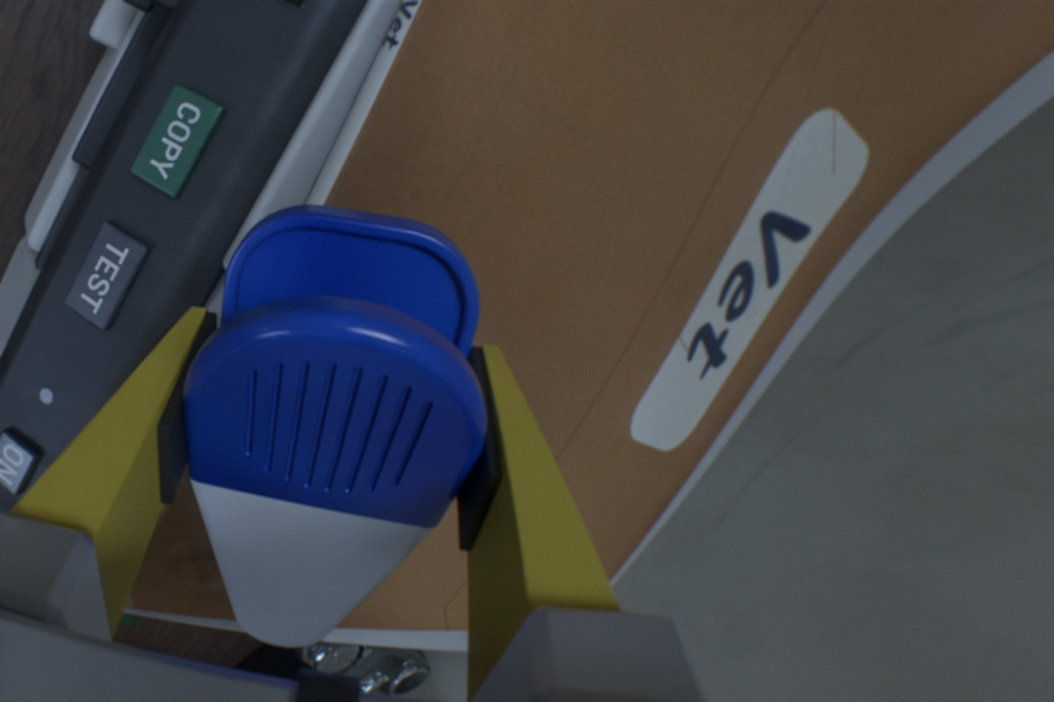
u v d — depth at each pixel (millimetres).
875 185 185
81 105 251
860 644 238
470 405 79
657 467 220
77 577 66
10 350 193
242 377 87
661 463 220
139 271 172
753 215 176
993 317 243
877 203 190
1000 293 244
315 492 104
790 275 195
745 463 301
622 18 135
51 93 269
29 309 189
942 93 173
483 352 106
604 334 178
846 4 149
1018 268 244
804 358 292
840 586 248
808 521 266
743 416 242
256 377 88
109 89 211
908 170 186
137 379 101
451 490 93
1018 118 199
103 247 173
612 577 250
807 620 253
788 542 270
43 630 50
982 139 201
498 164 145
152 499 98
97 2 257
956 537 229
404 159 139
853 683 236
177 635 432
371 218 106
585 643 53
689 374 200
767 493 286
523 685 55
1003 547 221
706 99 151
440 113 136
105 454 86
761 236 181
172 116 162
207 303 178
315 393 85
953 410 241
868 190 186
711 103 152
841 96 163
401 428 85
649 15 136
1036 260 241
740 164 165
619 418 198
